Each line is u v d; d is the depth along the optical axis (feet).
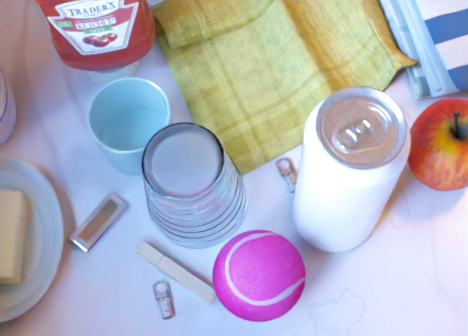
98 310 2.001
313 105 2.149
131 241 2.065
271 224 2.080
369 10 2.238
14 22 2.303
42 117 2.191
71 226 2.079
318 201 1.743
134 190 2.114
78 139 2.167
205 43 2.259
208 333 1.980
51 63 2.252
